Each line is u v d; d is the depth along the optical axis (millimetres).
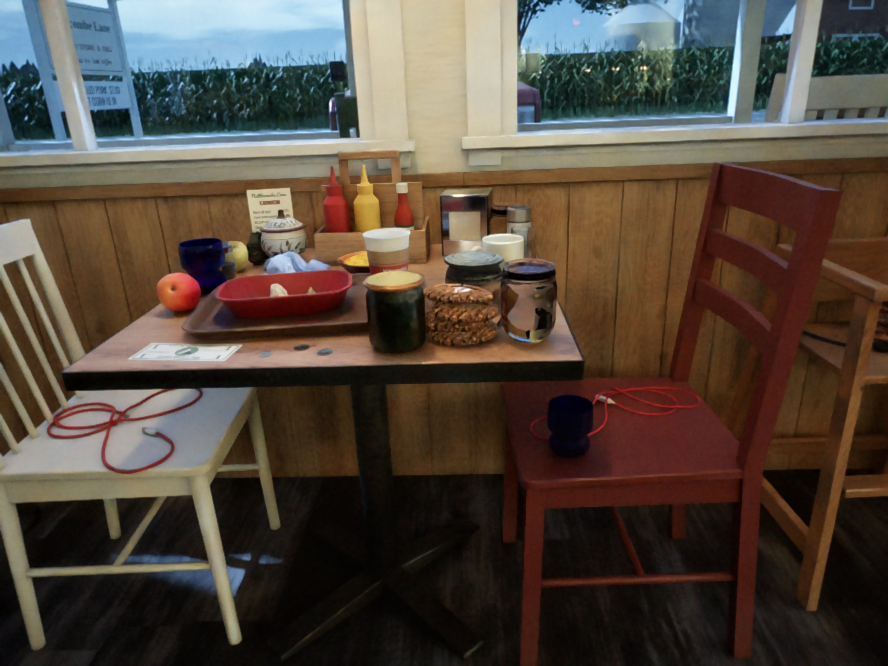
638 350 1793
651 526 1695
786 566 1537
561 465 1172
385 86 1558
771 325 1071
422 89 1572
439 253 1512
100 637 1415
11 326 1830
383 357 927
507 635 1376
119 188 1666
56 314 1498
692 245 1681
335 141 1631
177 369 918
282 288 1136
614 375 1823
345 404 1887
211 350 979
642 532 1674
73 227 1717
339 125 2148
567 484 1133
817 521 1371
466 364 897
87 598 1529
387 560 1461
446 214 1439
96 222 1710
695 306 1413
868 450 1884
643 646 1335
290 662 1332
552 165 1628
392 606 1467
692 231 1667
